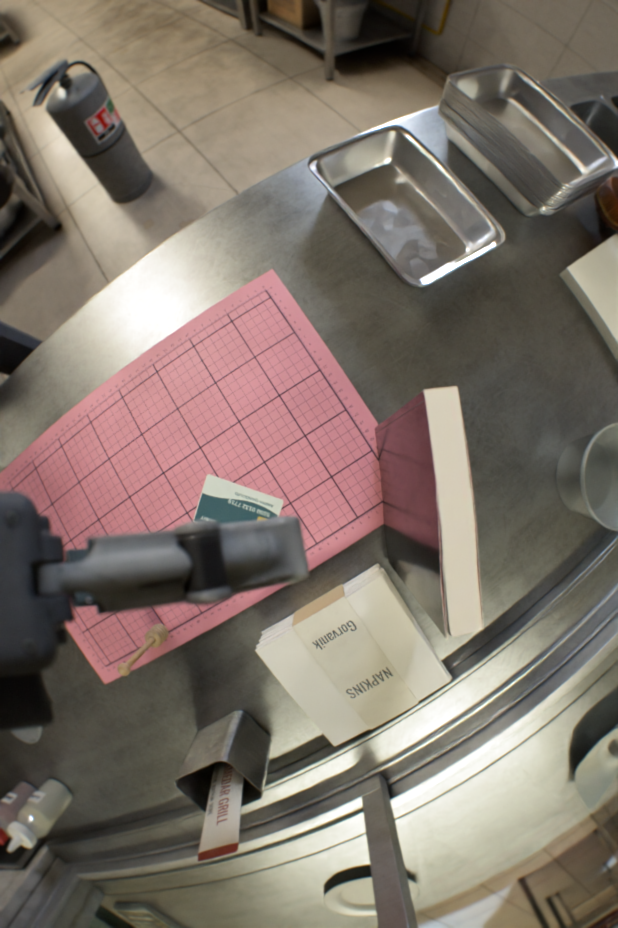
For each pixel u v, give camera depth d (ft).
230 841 0.816
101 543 0.369
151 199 4.497
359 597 1.264
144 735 1.382
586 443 1.430
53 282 4.456
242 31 4.656
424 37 4.183
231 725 1.264
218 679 1.395
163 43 4.654
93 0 4.812
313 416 1.420
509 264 1.455
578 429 1.432
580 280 1.387
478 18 3.153
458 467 0.725
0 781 1.354
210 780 1.205
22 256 4.475
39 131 4.578
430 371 1.438
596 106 1.549
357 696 1.248
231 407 1.421
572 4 1.941
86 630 1.389
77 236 4.481
